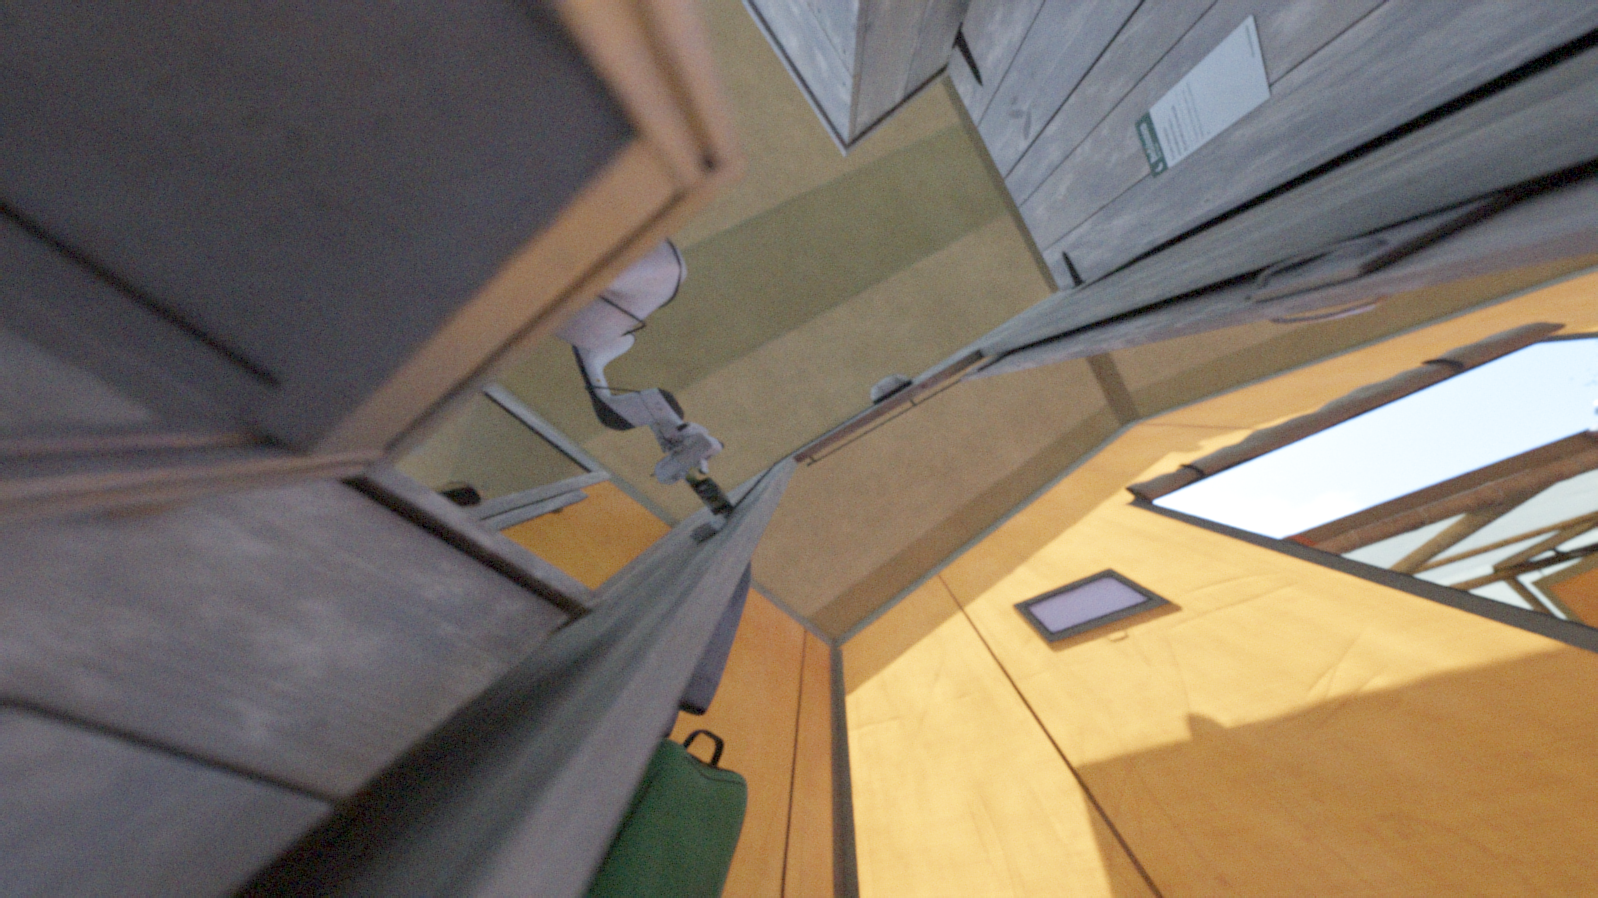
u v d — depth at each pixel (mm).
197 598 200
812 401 1593
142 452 156
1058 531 1705
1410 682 716
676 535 1043
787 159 1404
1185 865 665
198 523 219
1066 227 996
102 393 226
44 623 164
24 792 139
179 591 197
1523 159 278
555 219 144
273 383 211
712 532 645
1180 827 708
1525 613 713
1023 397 1968
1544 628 684
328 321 194
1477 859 530
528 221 144
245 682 193
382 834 236
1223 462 1443
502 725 307
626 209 157
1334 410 1354
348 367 172
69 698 157
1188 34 575
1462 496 1363
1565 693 613
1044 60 755
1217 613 1016
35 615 164
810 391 1587
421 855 184
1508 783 571
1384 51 458
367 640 239
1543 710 611
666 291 467
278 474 197
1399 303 1614
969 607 1567
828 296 1550
